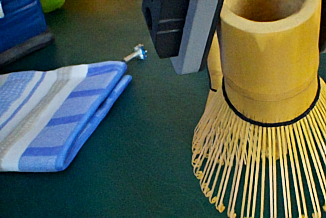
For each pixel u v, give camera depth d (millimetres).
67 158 392
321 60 470
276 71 123
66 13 789
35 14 625
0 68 633
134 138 416
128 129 431
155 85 489
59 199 360
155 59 545
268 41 112
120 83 488
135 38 615
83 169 388
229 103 151
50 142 404
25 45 640
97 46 620
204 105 439
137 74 519
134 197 350
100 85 468
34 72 532
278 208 312
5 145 415
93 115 441
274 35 110
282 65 121
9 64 639
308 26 112
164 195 345
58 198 362
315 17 113
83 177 378
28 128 441
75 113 432
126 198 349
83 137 416
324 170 335
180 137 402
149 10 122
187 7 111
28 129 440
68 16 771
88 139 426
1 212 358
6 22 601
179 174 362
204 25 113
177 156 381
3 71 622
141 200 346
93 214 338
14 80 531
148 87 488
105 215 335
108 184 366
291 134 150
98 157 399
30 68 607
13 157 399
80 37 666
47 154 390
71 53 619
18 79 533
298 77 129
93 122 434
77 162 398
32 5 613
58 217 343
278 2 134
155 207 336
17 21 612
